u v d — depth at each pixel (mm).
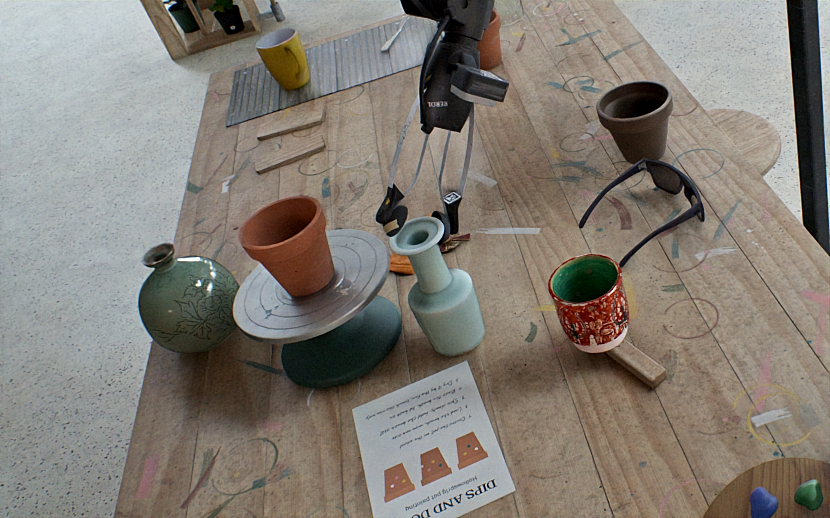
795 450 862
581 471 898
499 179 1372
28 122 4048
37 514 2061
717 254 1119
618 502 859
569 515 859
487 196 1341
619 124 1248
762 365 957
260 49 1748
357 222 1363
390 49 1871
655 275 1113
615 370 999
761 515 808
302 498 949
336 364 1077
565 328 992
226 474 1001
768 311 1020
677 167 1293
